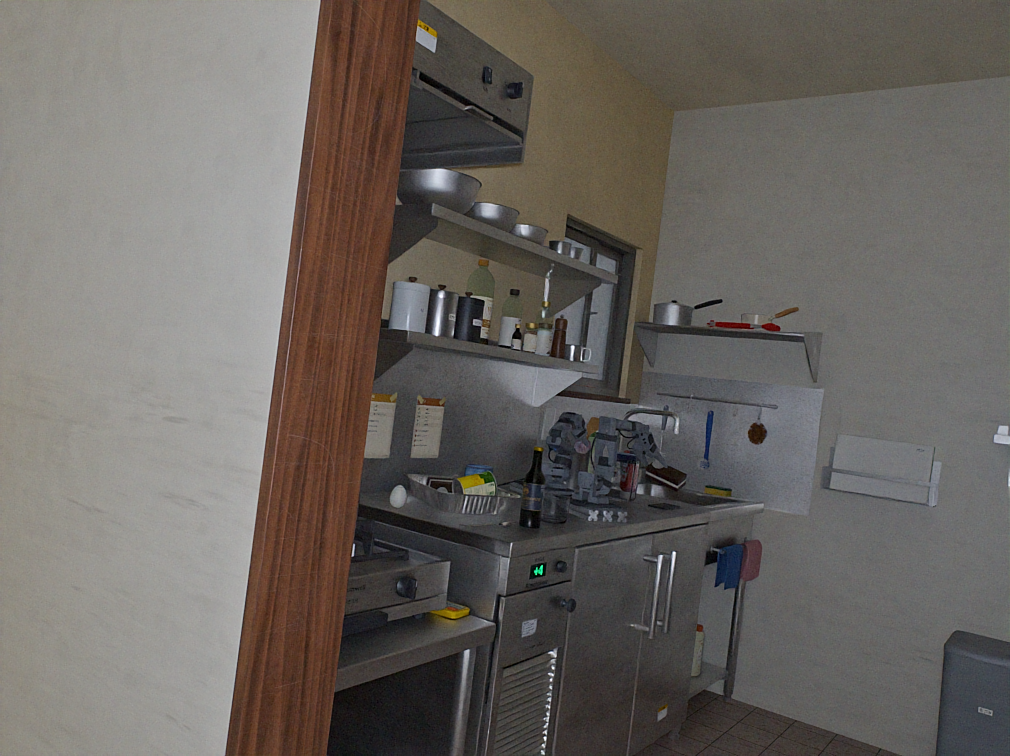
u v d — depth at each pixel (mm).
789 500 3227
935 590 2917
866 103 3183
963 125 2985
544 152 2844
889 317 3074
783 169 3348
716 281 3473
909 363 3022
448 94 1987
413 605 1686
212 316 982
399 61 982
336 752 2045
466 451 2638
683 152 3608
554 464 2632
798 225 3294
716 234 3490
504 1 2583
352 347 963
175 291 1030
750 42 2888
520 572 1842
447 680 1866
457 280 2522
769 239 3357
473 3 2462
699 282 3516
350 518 987
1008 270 2868
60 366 1177
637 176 3423
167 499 1004
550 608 1965
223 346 965
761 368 3333
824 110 3273
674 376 3545
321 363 926
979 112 2959
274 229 928
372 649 1531
